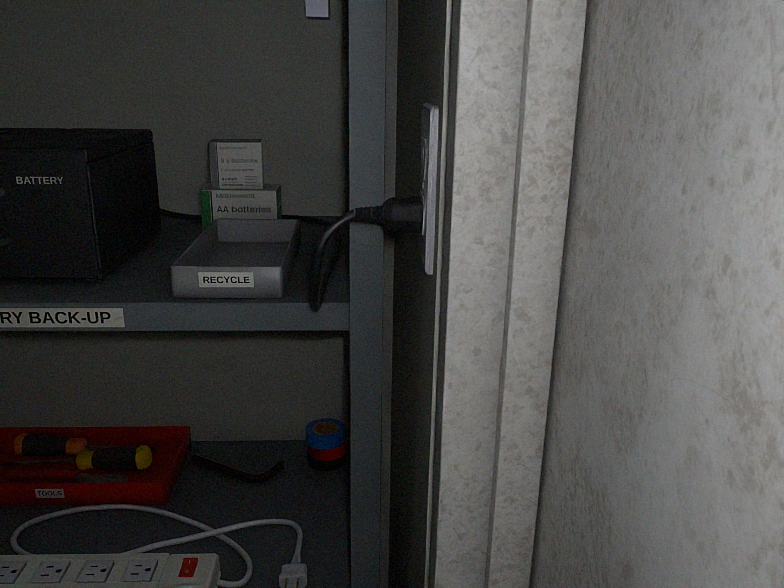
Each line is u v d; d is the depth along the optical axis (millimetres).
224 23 886
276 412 1071
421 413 553
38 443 979
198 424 1071
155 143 931
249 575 765
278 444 1046
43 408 1049
